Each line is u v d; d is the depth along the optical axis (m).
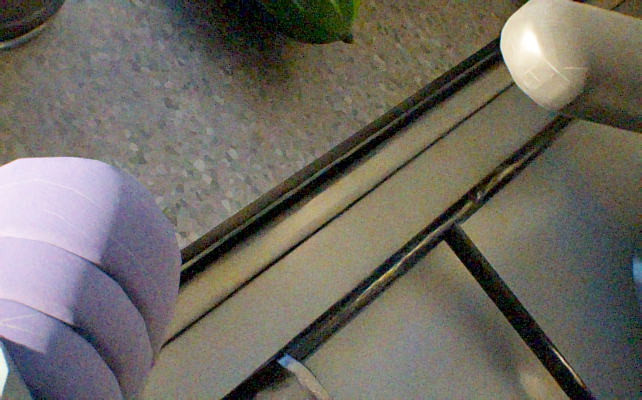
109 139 0.372
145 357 0.099
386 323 0.453
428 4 0.504
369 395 0.431
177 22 0.414
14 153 0.350
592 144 0.590
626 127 0.316
